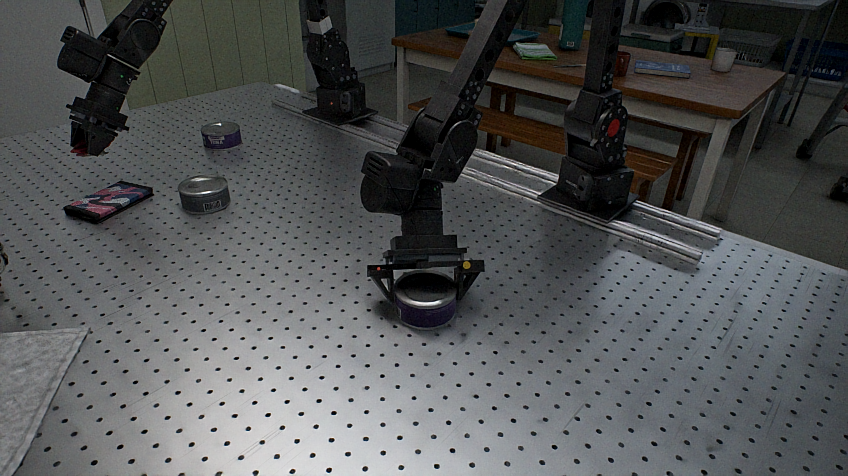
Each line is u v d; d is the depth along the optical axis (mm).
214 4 2215
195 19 2178
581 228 954
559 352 683
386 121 1351
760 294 799
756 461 553
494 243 904
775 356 687
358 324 720
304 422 581
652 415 601
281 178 1101
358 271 825
